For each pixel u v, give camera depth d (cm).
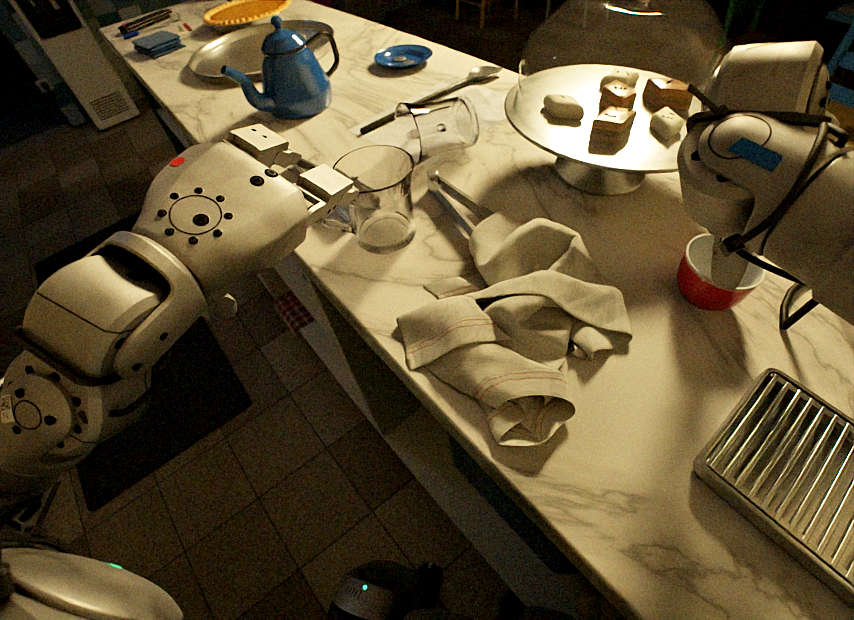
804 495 27.7
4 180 245.2
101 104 262.9
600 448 32.7
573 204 51.0
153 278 23.0
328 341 138.8
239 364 148.1
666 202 50.5
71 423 17.9
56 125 289.7
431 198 53.1
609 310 38.9
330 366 132.9
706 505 29.3
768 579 26.0
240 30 97.5
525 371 34.7
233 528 113.8
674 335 38.6
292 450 127.6
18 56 417.4
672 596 26.0
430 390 36.8
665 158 41.2
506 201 51.9
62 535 113.4
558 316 38.9
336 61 72.2
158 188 21.3
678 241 46.2
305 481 121.5
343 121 67.3
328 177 28.3
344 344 79.3
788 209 16.6
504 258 40.3
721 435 30.5
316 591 103.4
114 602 12.5
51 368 17.6
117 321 17.1
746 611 25.1
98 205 217.5
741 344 37.5
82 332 16.6
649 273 43.5
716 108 19.3
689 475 30.8
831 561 24.8
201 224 21.0
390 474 121.8
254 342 153.7
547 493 30.8
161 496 119.9
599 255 45.5
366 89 74.4
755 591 25.7
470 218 50.3
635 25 337.3
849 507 27.8
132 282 18.5
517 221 45.5
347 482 120.9
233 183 22.8
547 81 53.1
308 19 104.7
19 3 214.3
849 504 28.0
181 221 20.7
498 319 37.6
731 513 28.8
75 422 18.1
